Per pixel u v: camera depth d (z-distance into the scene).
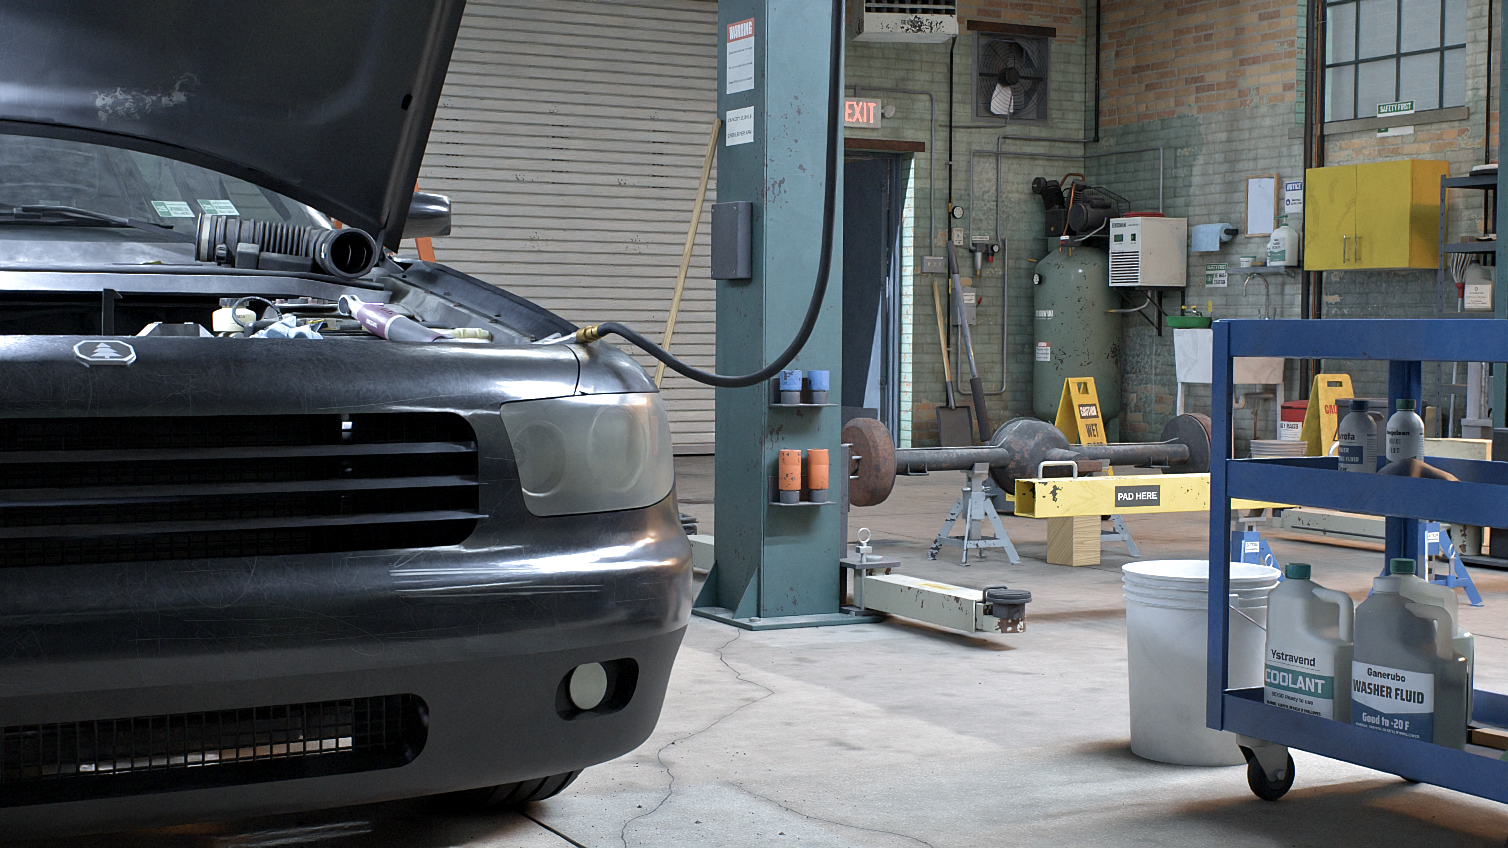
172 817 2.590
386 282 4.011
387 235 4.161
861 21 13.212
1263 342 3.600
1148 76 14.480
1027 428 7.615
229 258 3.897
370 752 2.750
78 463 2.498
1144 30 14.511
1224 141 13.784
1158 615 4.038
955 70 14.597
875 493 7.228
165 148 3.853
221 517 2.887
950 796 3.743
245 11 3.692
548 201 13.160
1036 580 7.002
